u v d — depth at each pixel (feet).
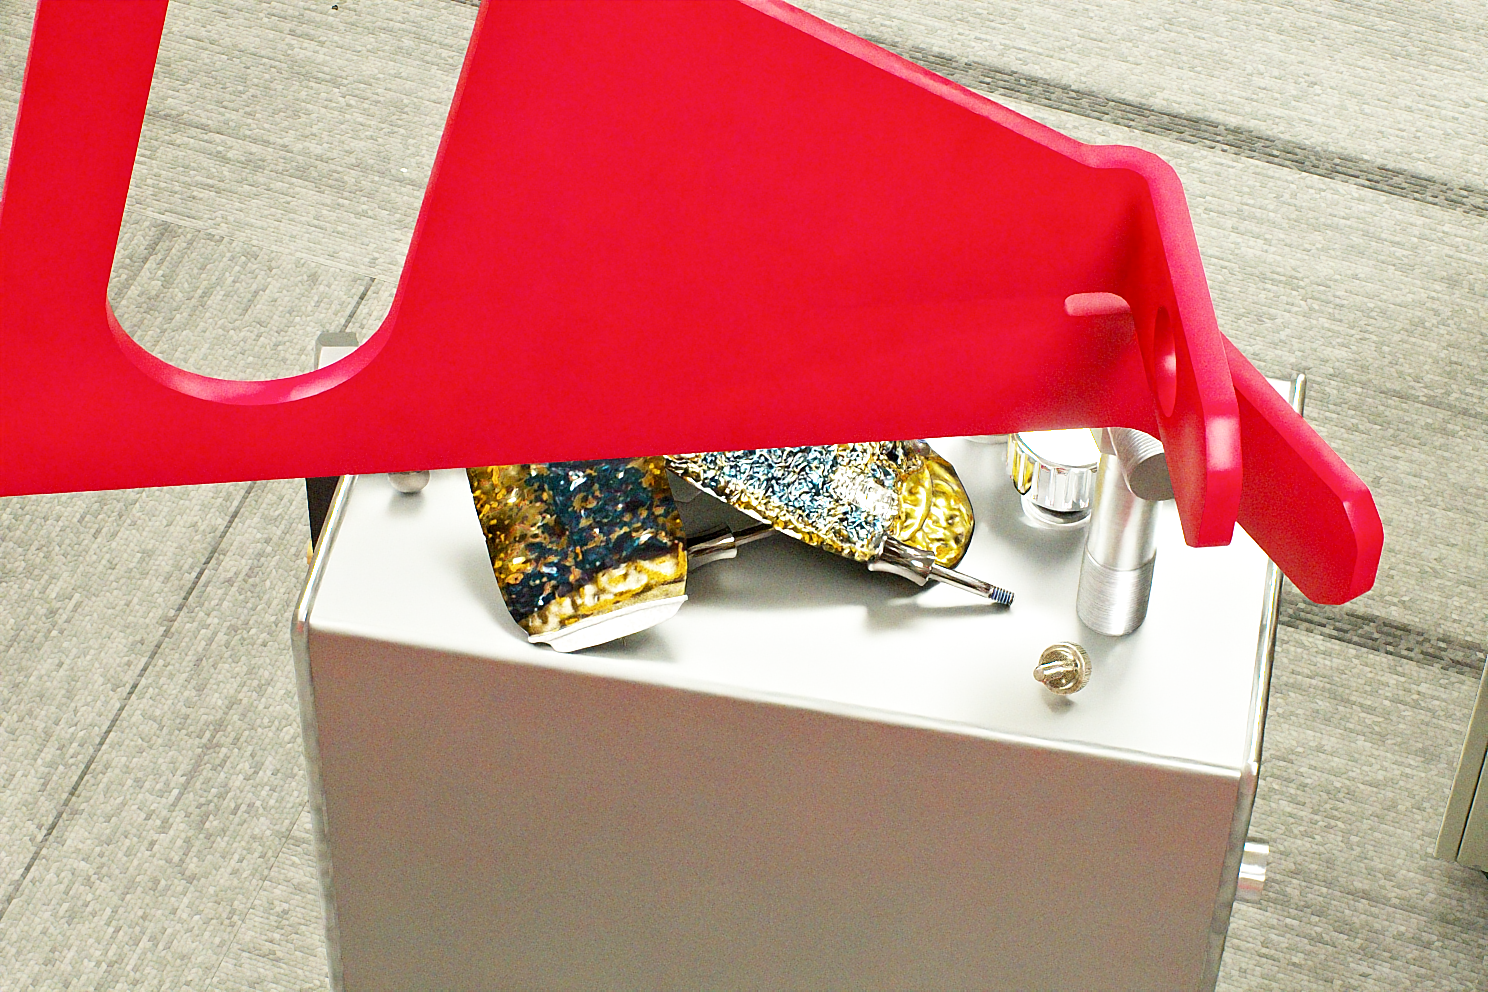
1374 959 6.382
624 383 2.712
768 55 2.484
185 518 6.969
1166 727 4.550
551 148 2.528
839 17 7.909
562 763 4.739
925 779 4.623
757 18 2.458
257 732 6.648
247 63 7.779
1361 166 7.646
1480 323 7.364
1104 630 4.634
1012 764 4.568
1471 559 6.968
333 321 7.305
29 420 2.678
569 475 4.626
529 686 4.632
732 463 4.658
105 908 6.397
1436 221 7.547
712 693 4.579
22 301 2.587
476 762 4.772
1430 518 7.032
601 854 4.872
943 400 2.761
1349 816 6.577
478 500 4.640
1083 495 4.670
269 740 6.637
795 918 4.899
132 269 7.385
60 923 6.375
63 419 2.681
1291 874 6.494
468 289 2.622
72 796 6.549
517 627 4.630
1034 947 4.847
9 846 6.477
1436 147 7.687
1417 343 7.326
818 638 4.629
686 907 4.926
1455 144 7.694
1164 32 7.899
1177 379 2.528
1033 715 4.557
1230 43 7.881
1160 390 2.601
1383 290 7.418
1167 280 2.540
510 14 2.434
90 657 6.751
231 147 7.615
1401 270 7.455
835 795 4.682
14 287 2.576
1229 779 4.513
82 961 6.326
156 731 6.645
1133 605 4.598
